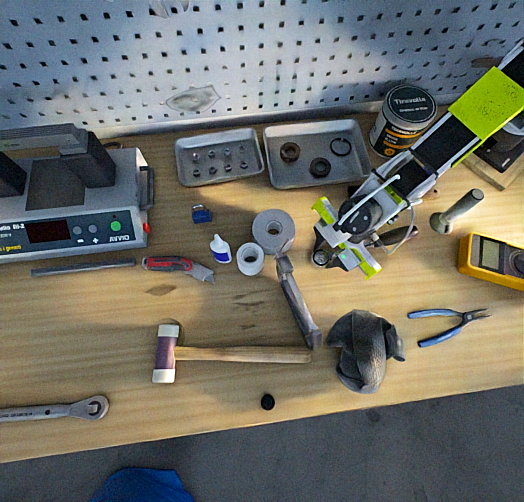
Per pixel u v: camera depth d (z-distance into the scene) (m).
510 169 0.772
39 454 0.566
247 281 0.684
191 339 0.640
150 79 0.653
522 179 0.782
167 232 0.724
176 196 0.758
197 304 0.665
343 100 0.774
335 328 0.647
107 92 0.668
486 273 0.658
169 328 0.610
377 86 0.748
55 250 0.667
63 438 0.575
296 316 0.626
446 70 0.731
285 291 0.645
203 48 0.606
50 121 0.719
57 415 0.572
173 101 0.711
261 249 0.657
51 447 0.570
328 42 0.628
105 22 0.541
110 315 0.656
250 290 0.677
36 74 0.611
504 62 0.435
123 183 0.678
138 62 0.615
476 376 0.617
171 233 0.724
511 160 0.764
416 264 0.700
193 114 0.754
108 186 0.669
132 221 0.666
